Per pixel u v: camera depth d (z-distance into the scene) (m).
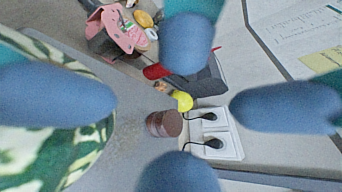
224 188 0.373
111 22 0.202
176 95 0.343
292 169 0.320
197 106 0.571
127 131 0.155
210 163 0.429
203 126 0.388
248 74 0.532
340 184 0.245
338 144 0.301
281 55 0.499
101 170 0.118
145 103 0.202
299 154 0.327
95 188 0.110
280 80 0.450
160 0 0.577
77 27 0.210
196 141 0.383
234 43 0.678
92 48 0.209
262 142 0.383
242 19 0.671
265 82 0.475
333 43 0.422
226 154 0.314
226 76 0.589
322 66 0.403
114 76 0.169
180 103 0.335
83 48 0.206
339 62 0.385
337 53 0.400
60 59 0.051
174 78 0.362
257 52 0.567
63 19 0.195
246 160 0.380
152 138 0.188
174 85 0.407
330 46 0.422
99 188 0.112
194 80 0.375
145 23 0.380
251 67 0.543
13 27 0.143
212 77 0.364
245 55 0.595
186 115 0.442
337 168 0.284
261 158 0.364
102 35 0.187
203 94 0.487
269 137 0.380
